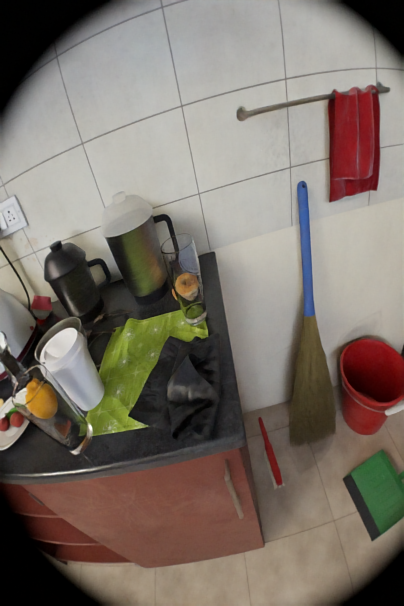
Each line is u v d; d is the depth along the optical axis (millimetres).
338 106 572
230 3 503
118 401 466
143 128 622
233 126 648
